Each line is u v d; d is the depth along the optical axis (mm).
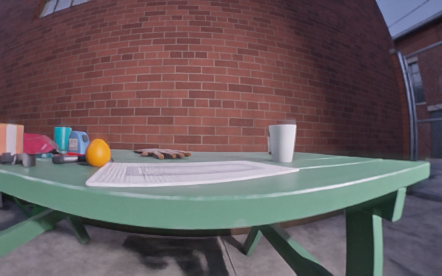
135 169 270
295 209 143
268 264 777
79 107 1288
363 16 1202
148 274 758
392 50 1108
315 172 223
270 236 607
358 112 1187
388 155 1144
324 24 1227
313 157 469
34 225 522
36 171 190
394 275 273
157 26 1285
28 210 1226
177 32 1276
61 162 272
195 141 1245
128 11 1302
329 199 141
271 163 370
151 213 148
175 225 147
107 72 1287
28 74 1330
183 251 1017
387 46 1172
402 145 1127
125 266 806
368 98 1183
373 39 1189
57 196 152
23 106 1319
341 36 1215
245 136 1232
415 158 918
